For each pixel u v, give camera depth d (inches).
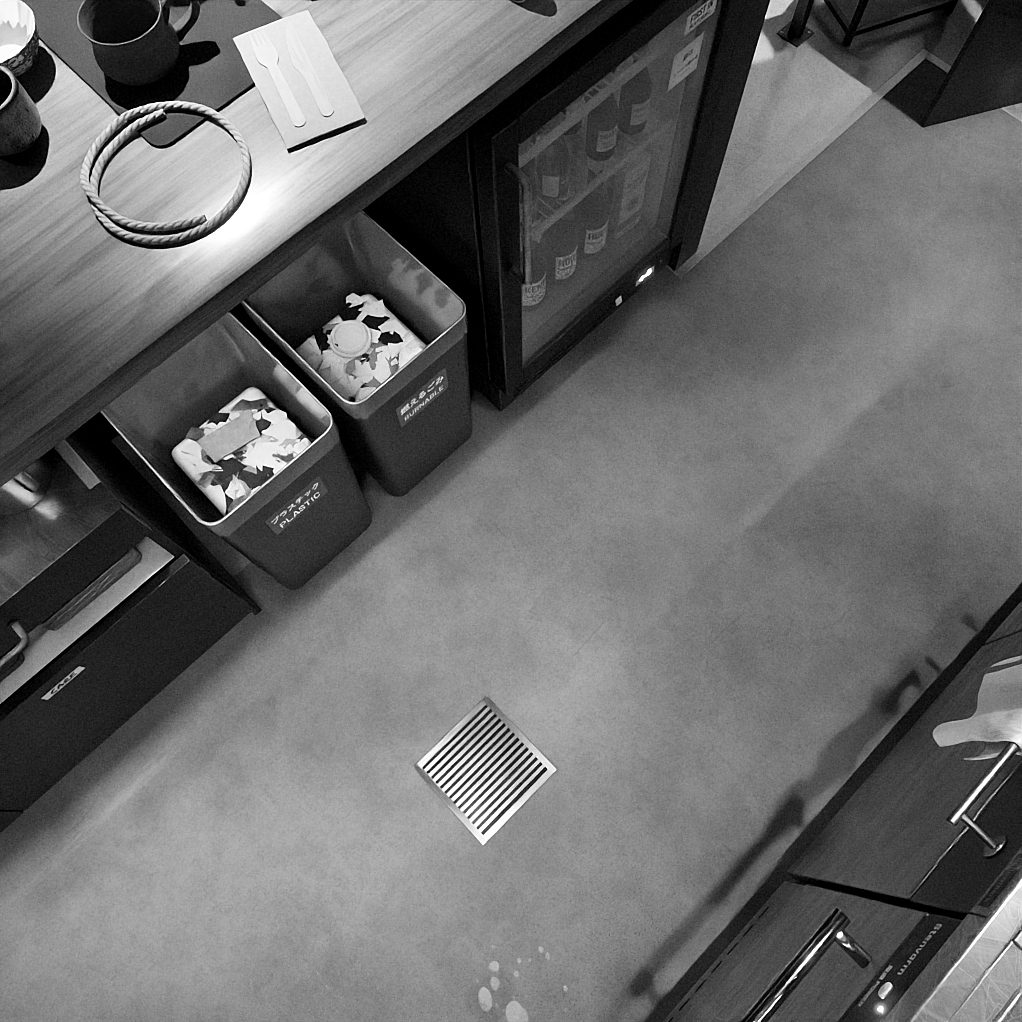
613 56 47.58
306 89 41.75
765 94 88.40
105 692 60.12
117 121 41.21
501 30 43.00
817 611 70.73
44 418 36.62
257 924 64.21
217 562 71.43
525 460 75.84
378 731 68.56
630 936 63.24
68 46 43.24
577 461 75.67
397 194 59.51
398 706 69.16
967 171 84.57
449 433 71.98
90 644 54.13
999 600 70.61
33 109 40.28
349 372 66.43
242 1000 62.58
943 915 37.80
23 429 36.47
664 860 64.87
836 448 75.39
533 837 65.66
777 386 77.51
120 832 66.61
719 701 68.59
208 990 62.85
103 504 46.24
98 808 67.23
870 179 84.58
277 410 65.63
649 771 66.99
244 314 78.75
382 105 41.65
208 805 67.08
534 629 70.90
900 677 68.81
